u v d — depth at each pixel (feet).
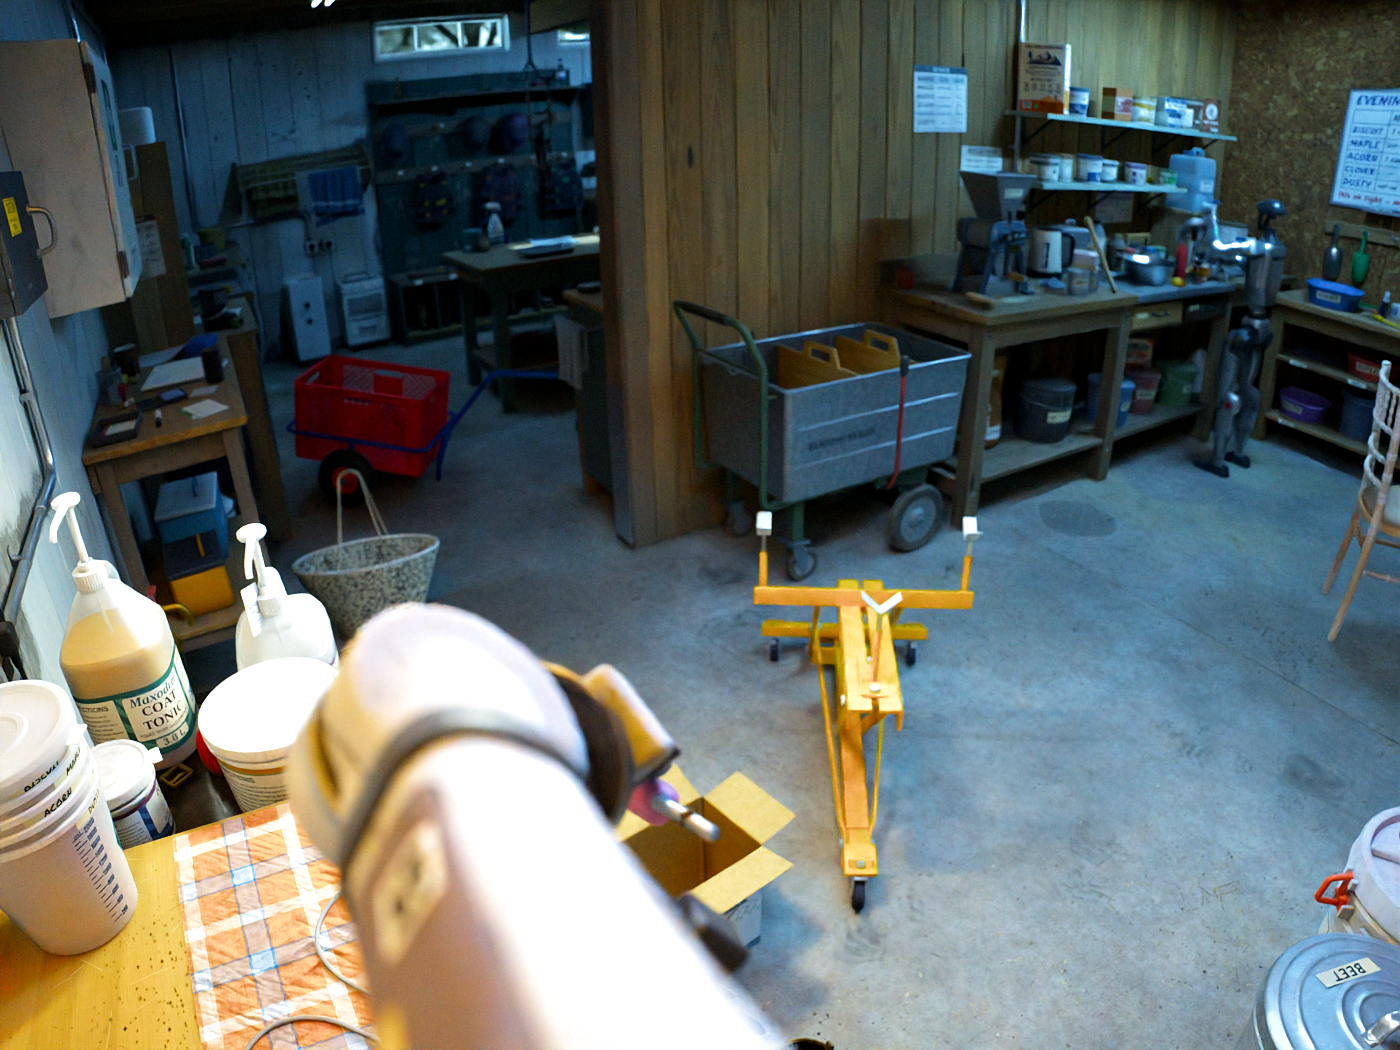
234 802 3.413
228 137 17.038
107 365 7.416
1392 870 4.039
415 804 0.450
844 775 6.880
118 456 6.445
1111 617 9.254
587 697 0.926
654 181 9.136
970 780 7.155
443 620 0.705
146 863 2.707
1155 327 11.866
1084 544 10.761
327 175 17.500
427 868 0.392
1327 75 12.210
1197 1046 4.685
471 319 16.428
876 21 9.634
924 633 8.460
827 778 7.272
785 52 9.239
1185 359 16.052
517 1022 0.274
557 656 8.941
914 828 6.709
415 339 20.095
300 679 3.389
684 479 10.912
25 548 3.904
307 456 12.204
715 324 10.258
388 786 0.498
